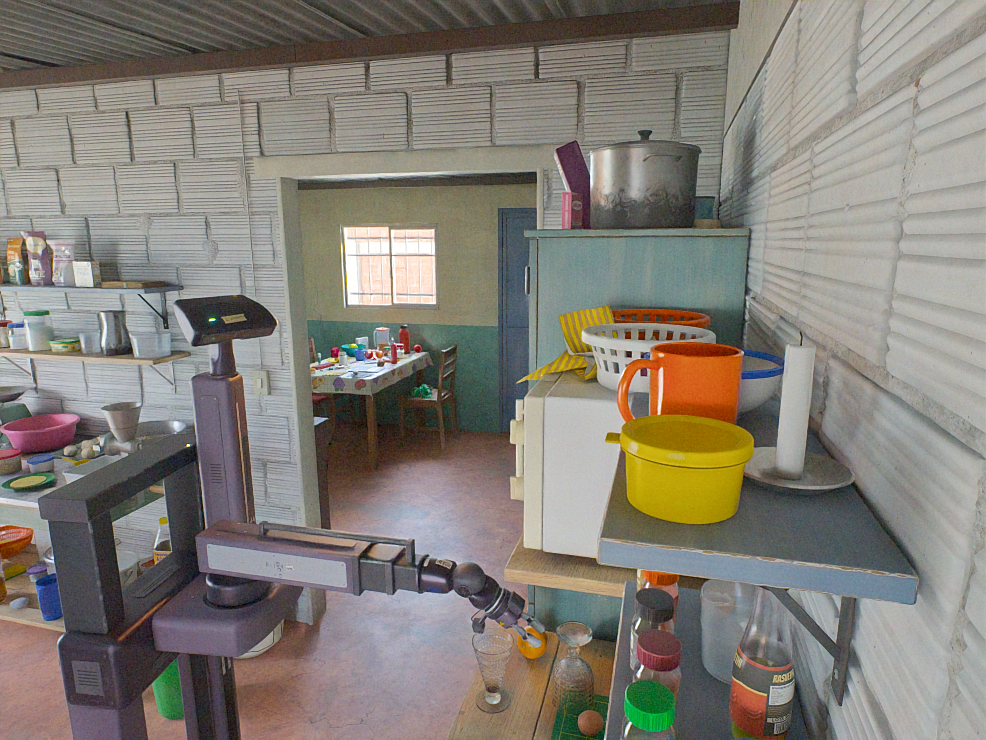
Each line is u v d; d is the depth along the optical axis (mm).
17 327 2872
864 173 527
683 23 1774
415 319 5872
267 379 2722
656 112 2117
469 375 5844
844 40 606
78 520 1244
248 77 2481
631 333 1037
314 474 2891
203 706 1735
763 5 1221
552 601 1515
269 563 1382
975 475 320
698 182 2124
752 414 698
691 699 637
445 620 2982
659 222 1325
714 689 651
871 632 455
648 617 635
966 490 324
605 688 1315
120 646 1285
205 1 1715
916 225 406
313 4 1743
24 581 2873
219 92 2531
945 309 360
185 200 2674
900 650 400
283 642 2823
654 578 704
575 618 1508
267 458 2830
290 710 2414
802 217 772
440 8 1819
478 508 4227
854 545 399
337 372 4925
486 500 4356
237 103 2518
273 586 1494
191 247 2710
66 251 2737
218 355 1519
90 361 2705
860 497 474
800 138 798
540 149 2237
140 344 2889
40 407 3137
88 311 2942
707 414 539
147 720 2367
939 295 365
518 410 1056
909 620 388
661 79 2091
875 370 490
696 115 2084
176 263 2756
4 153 2879
